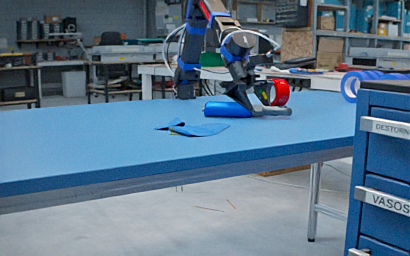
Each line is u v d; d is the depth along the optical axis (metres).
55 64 8.333
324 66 5.511
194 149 0.842
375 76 1.598
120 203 2.740
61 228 2.325
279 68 3.198
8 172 0.667
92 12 9.198
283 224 2.465
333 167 3.643
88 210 2.604
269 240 2.255
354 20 5.915
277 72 2.976
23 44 8.563
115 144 0.876
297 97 1.763
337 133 1.024
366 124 0.576
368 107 0.610
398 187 0.592
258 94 1.262
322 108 1.450
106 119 1.181
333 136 0.988
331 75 2.756
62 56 9.086
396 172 0.591
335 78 2.591
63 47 9.049
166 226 2.405
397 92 0.575
